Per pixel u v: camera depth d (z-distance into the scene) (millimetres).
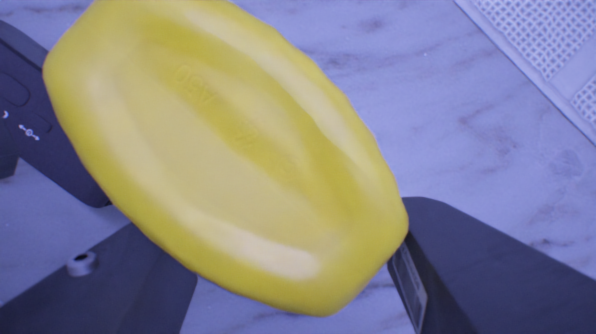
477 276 75
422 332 89
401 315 282
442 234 92
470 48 283
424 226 96
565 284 72
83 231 268
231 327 274
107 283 80
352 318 279
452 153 283
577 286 71
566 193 288
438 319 78
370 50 279
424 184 282
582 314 64
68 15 266
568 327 62
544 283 73
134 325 73
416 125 281
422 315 88
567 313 65
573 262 289
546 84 284
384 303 281
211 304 273
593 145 289
